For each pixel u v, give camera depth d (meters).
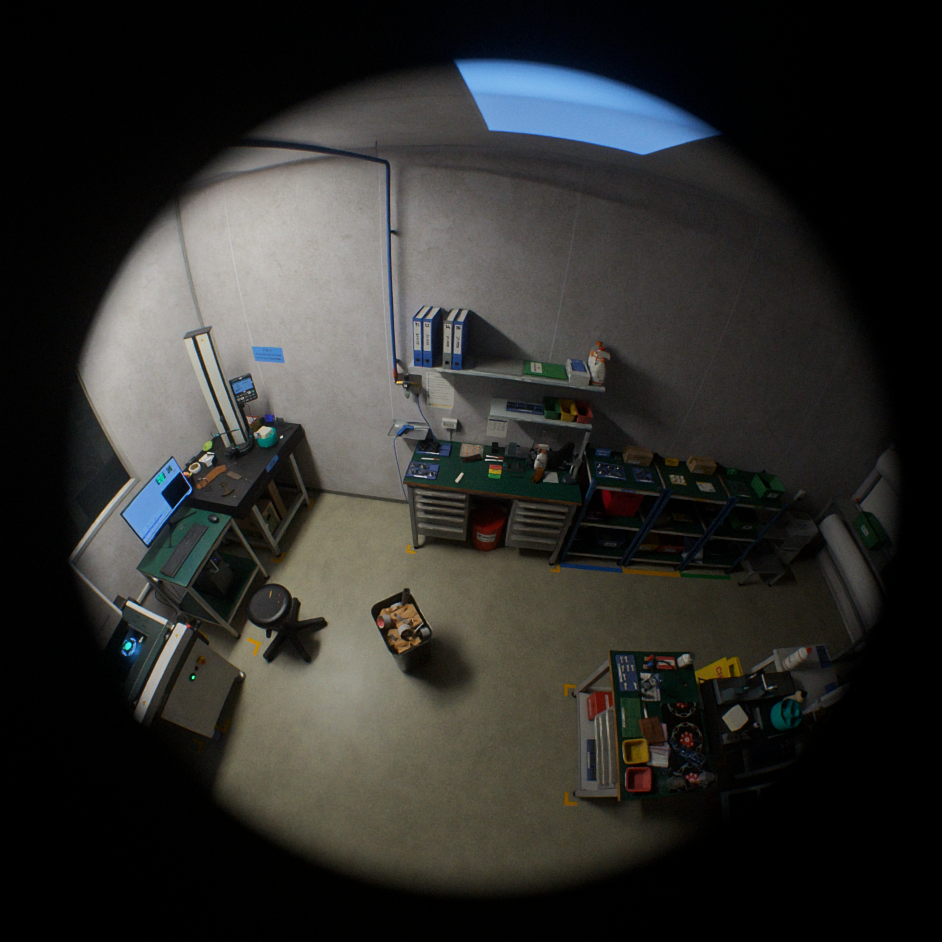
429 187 1.655
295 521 3.177
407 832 1.523
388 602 2.205
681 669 1.643
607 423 2.622
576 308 2.070
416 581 2.843
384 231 1.840
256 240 1.860
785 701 1.353
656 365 2.255
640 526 2.737
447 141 1.357
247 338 2.369
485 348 2.320
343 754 1.829
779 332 1.924
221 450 2.545
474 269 1.970
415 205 1.729
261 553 2.870
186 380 2.245
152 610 2.029
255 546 2.907
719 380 2.252
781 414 2.341
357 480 3.320
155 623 1.431
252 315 2.238
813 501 2.905
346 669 2.252
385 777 1.761
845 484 2.697
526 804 1.699
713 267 1.752
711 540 3.196
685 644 2.535
